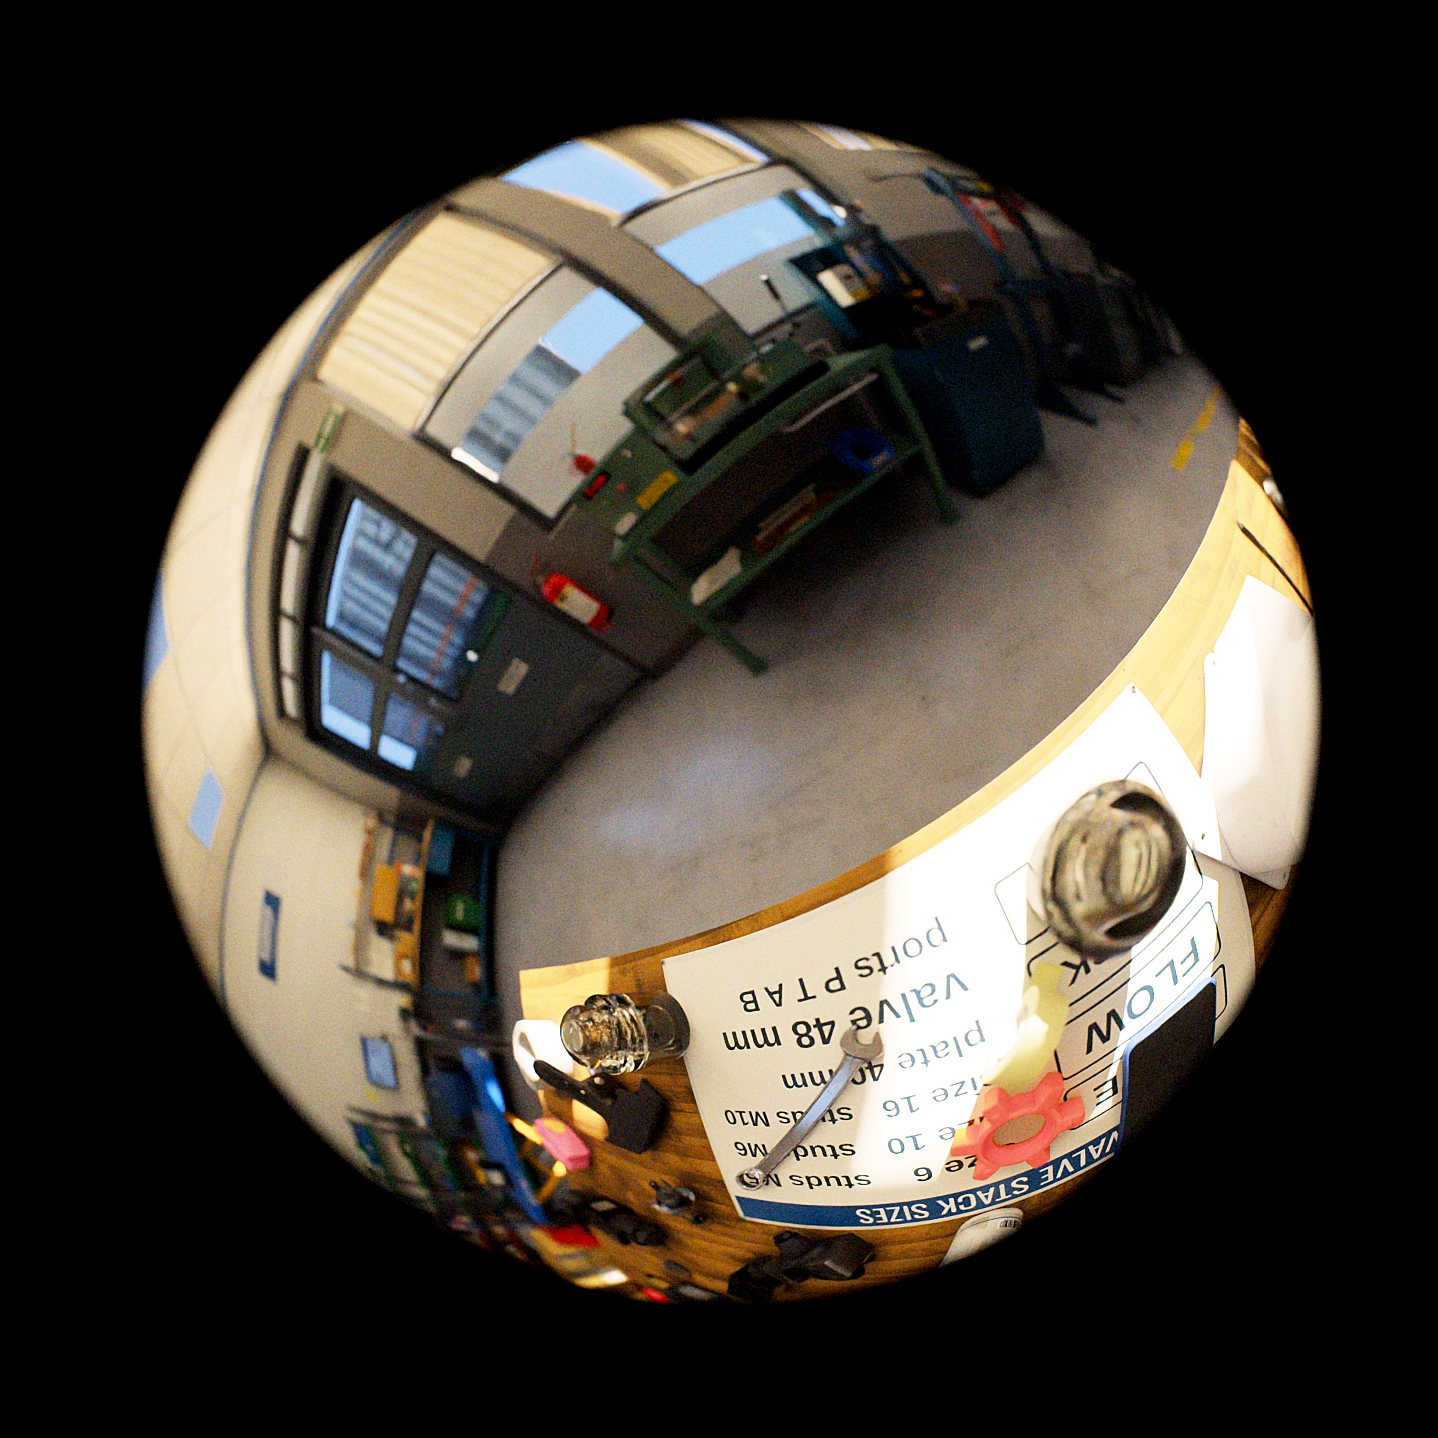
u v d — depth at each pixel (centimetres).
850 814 106.7
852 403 113.5
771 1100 14.3
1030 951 10.9
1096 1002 6.2
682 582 179.2
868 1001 15.4
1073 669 71.7
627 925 147.6
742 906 116.0
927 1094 9.4
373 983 127.4
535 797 288.9
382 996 125.4
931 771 94.7
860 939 17.9
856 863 97.9
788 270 61.7
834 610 148.4
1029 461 99.3
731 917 116.5
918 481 144.9
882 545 144.8
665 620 193.6
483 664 190.3
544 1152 44.1
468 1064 63.1
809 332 91.3
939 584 116.9
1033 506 94.4
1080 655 70.8
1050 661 78.2
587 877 185.0
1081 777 12.9
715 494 148.1
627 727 222.4
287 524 59.2
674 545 162.8
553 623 187.5
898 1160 6.6
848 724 121.4
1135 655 11.7
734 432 95.5
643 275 59.2
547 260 39.6
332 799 190.3
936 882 16.7
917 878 17.5
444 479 99.5
